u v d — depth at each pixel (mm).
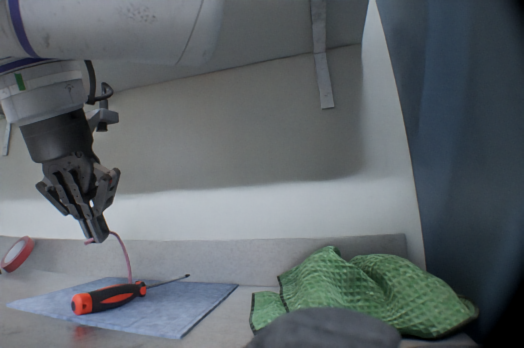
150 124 661
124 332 305
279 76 583
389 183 477
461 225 300
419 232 446
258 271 501
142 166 644
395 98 502
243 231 541
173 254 559
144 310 372
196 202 584
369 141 502
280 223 522
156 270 563
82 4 174
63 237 676
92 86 320
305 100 555
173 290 474
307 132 541
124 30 190
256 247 511
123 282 537
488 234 242
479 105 243
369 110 513
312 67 564
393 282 264
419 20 352
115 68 597
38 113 288
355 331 94
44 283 531
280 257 494
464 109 273
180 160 616
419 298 244
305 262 319
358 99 523
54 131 305
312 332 93
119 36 193
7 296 425
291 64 580
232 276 514
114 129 692
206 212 572
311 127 541
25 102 283
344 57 548
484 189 247
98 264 610
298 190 524
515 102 187
